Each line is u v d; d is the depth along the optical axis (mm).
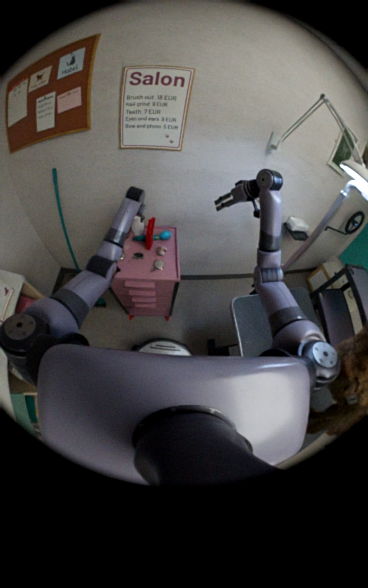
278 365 92
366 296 530
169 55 295
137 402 62
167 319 1283
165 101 474
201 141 645
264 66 306
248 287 1715
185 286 1621
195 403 68
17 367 51
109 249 428
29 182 602
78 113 421
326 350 126
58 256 1203
